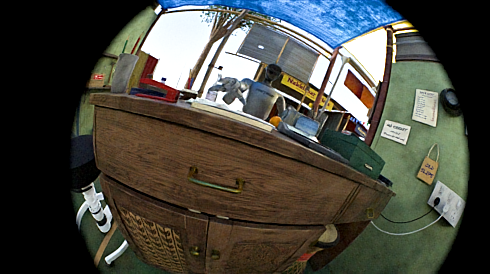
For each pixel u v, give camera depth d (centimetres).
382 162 37.4
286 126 35.2
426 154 35.7
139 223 20.3
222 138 18.1
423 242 23.3
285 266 44.2
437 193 23.1
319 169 24.7
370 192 35.4
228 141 18.5
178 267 32.1
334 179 27.1
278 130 37.3
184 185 19.5
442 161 23.3
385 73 62.5
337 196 30.1
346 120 473.3
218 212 23.5
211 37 190.8
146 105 11.4
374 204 41.5
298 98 575.4
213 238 26.7
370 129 82.8
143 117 12.9
